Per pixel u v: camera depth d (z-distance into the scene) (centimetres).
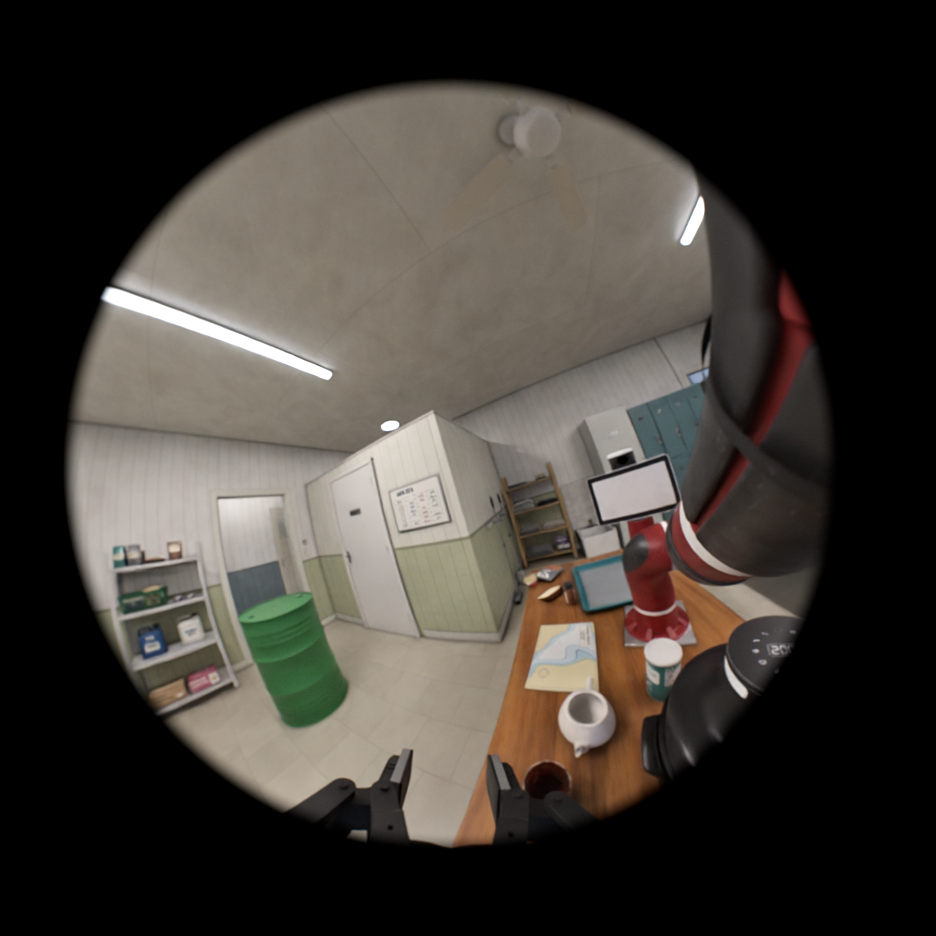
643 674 27.9
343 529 227.9
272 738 51.2
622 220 71.2
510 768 5.2
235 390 134.3
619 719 20.8
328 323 121.1
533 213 74.4
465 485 189.1
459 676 110.9
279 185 34.2
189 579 110.2
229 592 140.2
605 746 16.7
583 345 231.0
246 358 113.1
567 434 292.8
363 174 43.6
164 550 97.9
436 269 106.7
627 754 13.2
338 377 181.9
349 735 64.7
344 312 117.8
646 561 36.8
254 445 221.3
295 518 248.7
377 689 105.7
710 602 33.4
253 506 288.7
